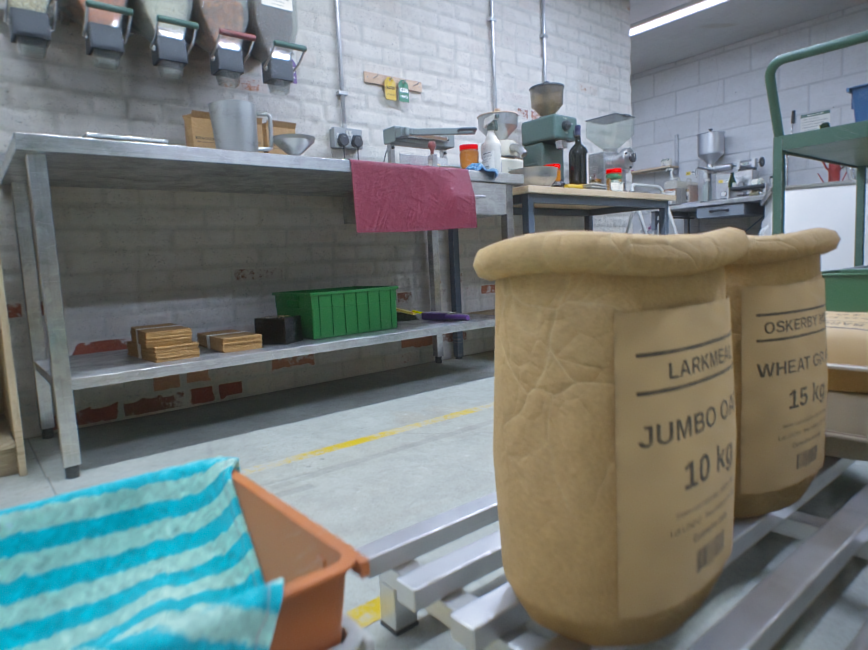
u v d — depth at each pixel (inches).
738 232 24.10
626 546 21.59
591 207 141.55
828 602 33.61
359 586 37.67
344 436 70.96
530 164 126.36
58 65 77.70
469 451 63.16
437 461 60.49
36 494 56.67
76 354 80.54
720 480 24.36
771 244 30.75
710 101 208.84
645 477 21.39
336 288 97.43
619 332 20.99
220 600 20.48
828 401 41.92
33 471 63.56
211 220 91.13
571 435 21.81
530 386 22.86
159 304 86.94
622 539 21.53
